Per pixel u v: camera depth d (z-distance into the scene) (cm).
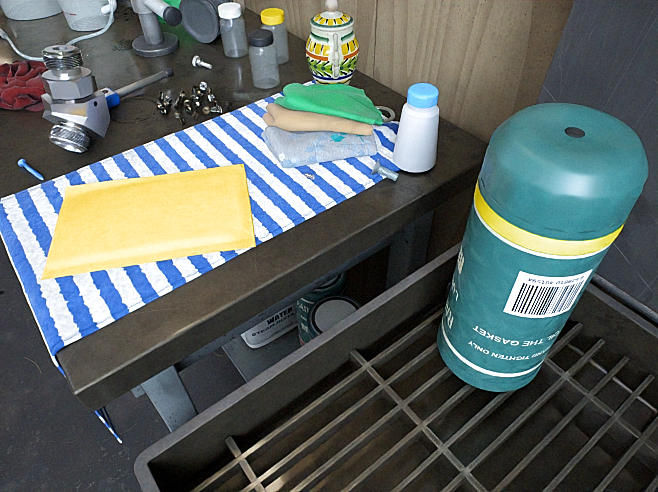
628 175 33.1
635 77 45.6
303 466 52.5
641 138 47.2
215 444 49.8
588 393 52.9
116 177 66.6
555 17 59.0
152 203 61.6
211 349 69.0
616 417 51.0
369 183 64.7
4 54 95.2
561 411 56.3
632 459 52.4
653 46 43.5
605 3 45.2
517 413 56.2
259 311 55.4
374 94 81.7
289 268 54.8
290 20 105.8
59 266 54.6
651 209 49.0
